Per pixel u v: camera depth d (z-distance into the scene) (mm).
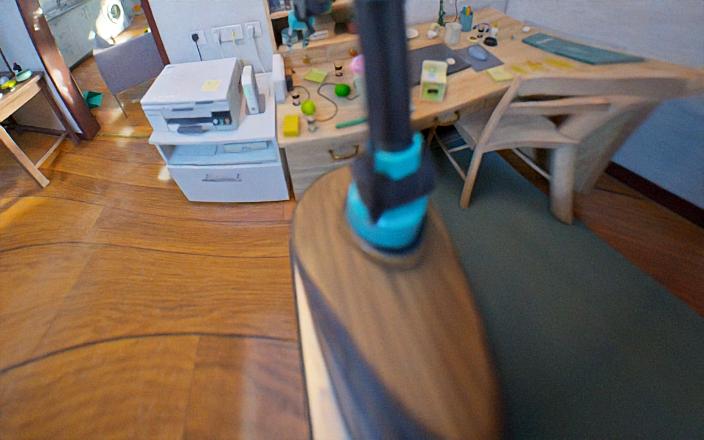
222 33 1321
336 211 473
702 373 627
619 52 654
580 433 564
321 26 1096
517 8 1089
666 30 709
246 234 954
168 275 792
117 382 655
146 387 635
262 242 900
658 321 659
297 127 740
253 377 600
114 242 931
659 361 625
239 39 1335
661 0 703
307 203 514
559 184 726
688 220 802
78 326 747
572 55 661
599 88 521
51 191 1229
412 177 314
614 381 600
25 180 1327
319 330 392
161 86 1090
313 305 376
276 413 572
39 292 844
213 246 901
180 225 1027
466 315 300
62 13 3120
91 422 637
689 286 707
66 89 1651
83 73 3053
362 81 260
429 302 306
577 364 604
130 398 634
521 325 623
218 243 916
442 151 1109
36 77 1454
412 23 1250
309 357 533
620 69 612
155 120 1016
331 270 348
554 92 543
